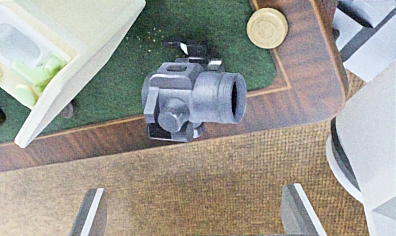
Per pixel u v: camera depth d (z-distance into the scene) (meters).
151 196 1.769
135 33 0.420
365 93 0.522
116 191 1.826
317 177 1.426
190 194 1.682
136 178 1.735
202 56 0.395
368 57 0.959
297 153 1.397
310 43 0.368
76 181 1.877
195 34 0.399
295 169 1.437
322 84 0.386
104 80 0.468
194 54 0.395
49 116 0.352
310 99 0.398
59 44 0.329
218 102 0.350
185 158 1.579
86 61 0.326
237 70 0.406
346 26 0.891
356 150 0.508
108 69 0.457
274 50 0.382
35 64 0.358
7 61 0.352
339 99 0.389
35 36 0.328
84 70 0.338
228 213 1.671
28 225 2.214
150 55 0.429
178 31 0.403
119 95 0.473
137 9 0.384
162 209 1.793
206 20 0.387
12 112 0.549
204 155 1.539
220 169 1.552
